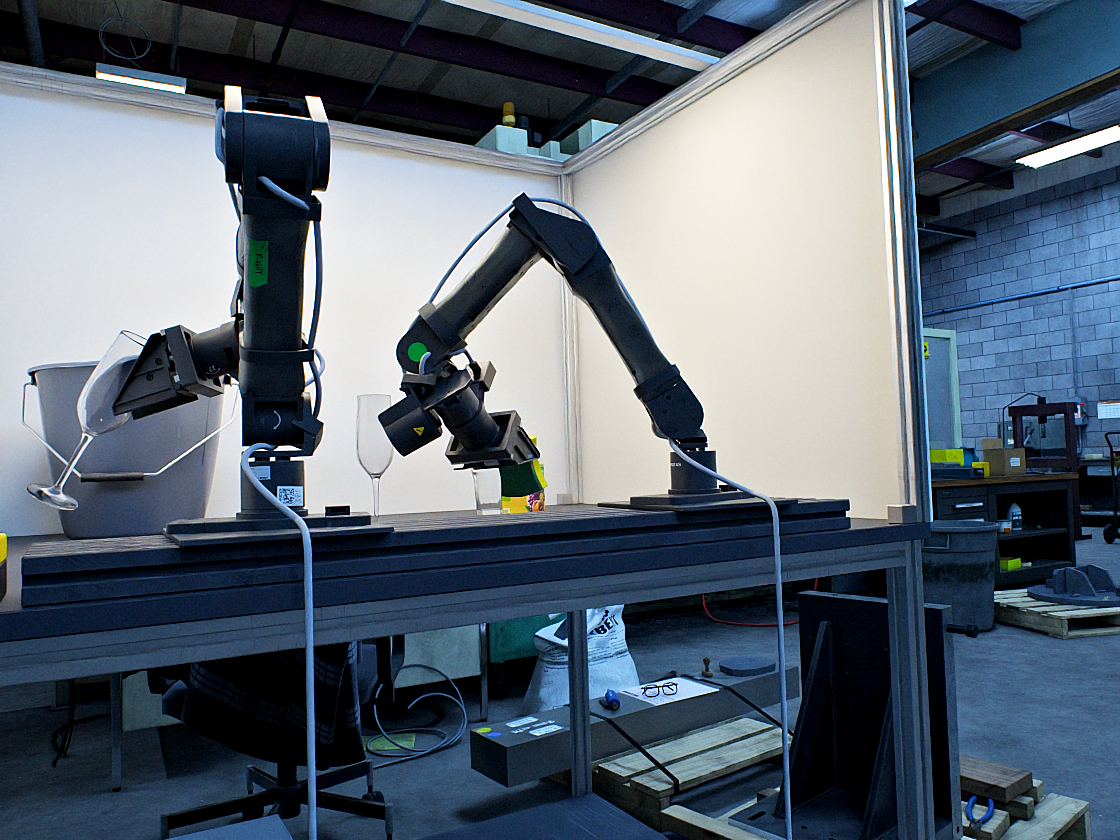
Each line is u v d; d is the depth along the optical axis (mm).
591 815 1830
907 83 1227
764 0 7286
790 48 1428
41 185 1505
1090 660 3894
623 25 7580
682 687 2857
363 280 1803
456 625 823
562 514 992
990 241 12177
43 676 646
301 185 727
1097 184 10843
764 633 4739
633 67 8016
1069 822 1957
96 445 1243
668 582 969
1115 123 8758
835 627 1947
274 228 730
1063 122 10231
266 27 7335
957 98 8510
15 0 6759
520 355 1988
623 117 9460
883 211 1263
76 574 669
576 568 886
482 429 1130
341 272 1779
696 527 997
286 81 8096
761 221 1490
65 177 1526
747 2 7308
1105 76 7232
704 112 1627
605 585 915
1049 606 4684
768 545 1028
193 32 7344
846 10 1323
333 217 1778
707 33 7574
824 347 1364
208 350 958
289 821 2380
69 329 1515
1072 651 4079
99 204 1552
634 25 7219
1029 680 3594
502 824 1798
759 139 1494
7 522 1448
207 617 699
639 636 4764
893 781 1719
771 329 1469
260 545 736
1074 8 7464
